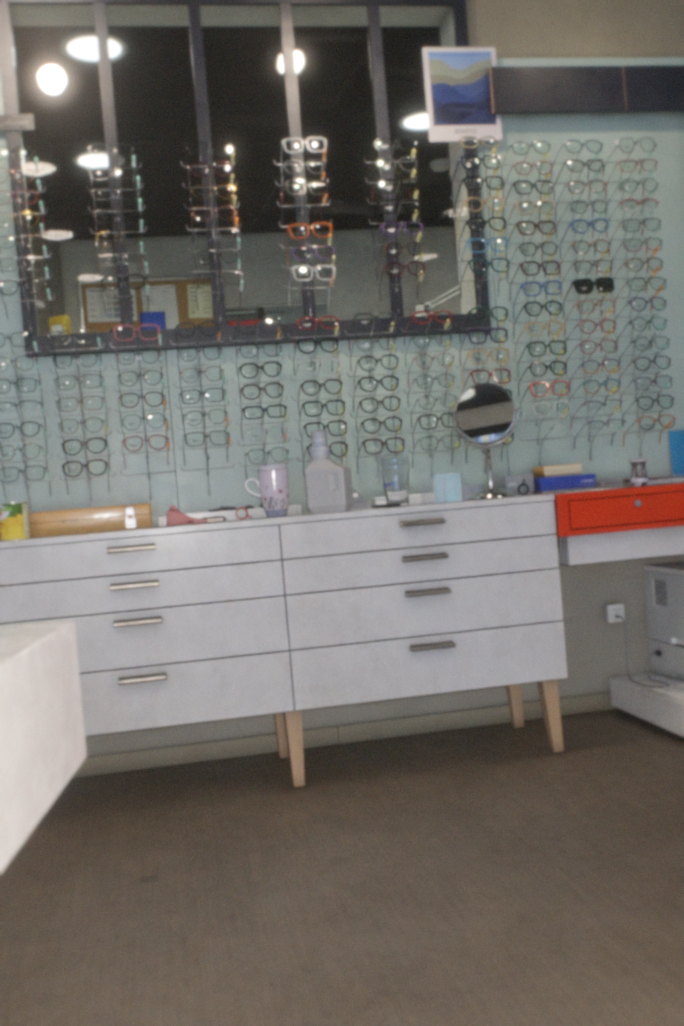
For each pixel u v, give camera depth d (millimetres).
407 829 2446
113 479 3145
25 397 3096
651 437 3466
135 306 6317
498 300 3364
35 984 1799
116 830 2618
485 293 3330
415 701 3370
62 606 2708
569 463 3413
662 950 1736
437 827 2443
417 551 2882
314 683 2832
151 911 2080
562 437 3358
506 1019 1557
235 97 4247
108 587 2730
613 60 3431
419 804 2628
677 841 2227
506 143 3365
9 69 3057
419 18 3454
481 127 3315
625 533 3025
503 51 3408
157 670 2754
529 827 2391
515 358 3376
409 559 2845
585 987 1633
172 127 4528
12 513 2707
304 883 2162
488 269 3357
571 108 3345
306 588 2826
